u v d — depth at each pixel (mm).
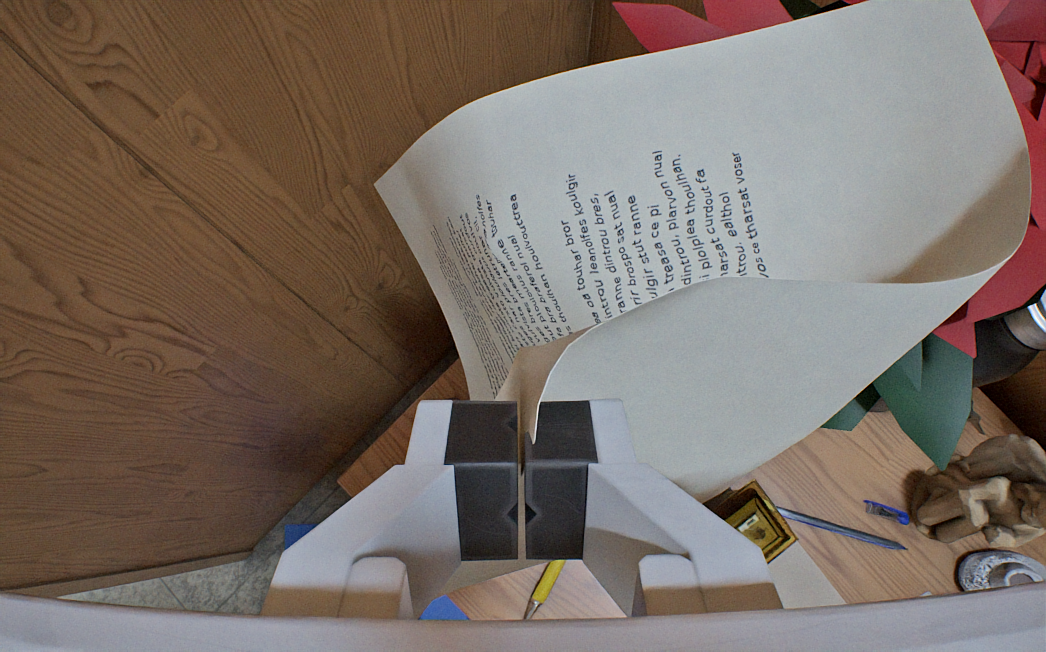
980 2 214
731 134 183
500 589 542
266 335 636
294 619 54
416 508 79
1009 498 437
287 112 431
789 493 556
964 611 53
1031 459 430
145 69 317
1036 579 477
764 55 184
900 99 164
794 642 51
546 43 640
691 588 66
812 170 174
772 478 559
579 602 538
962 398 283
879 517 550
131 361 488
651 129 189
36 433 447
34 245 336
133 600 1122
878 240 162
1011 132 141
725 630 53
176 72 335
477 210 216
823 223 172
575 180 195
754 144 181
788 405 131
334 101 462
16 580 557
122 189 363
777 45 183
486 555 94
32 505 502
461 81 574
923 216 154
